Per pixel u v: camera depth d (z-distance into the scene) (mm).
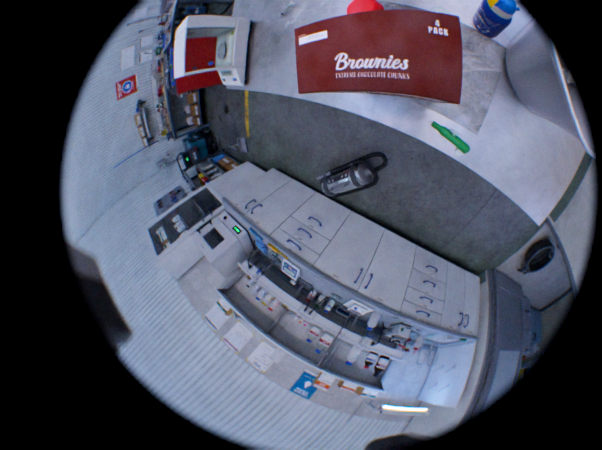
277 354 834
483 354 429
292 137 1715
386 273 1192
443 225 1301
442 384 466
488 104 223
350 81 151
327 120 1399
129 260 889
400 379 751
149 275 954
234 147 2388
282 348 866
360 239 1426
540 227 596
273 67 469
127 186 1529
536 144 165
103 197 935
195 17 179
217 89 1961
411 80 120
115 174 1178
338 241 1373
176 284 1075
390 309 952
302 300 1408
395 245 1427
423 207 1339
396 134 1156
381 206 1589
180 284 1099
